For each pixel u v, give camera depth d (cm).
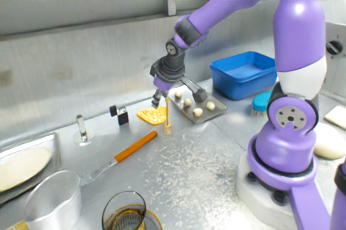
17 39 49.2
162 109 67.3
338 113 63.5
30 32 53.9
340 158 50.9
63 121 61.4
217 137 57.5
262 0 95.3
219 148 54.1
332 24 69.5
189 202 41.5
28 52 51.1
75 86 60.0
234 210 40.0
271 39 101.7
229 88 72.1
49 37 52.6
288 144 33.8
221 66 82.3
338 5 81.4
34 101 55.4
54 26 57.8
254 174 40.4
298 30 28.4
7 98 52.0
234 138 57.1
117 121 63.6
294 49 29.5
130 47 64.9
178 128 60.7
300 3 28.0
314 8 27.8
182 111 65.0
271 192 38.2
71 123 62.9
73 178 40.1
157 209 40.3
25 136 57.1
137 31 64.4
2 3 50.6
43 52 52.9
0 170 48.4
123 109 60.8
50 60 54.4
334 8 79.9
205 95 48.6
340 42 68.6
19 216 41.3
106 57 62.0
